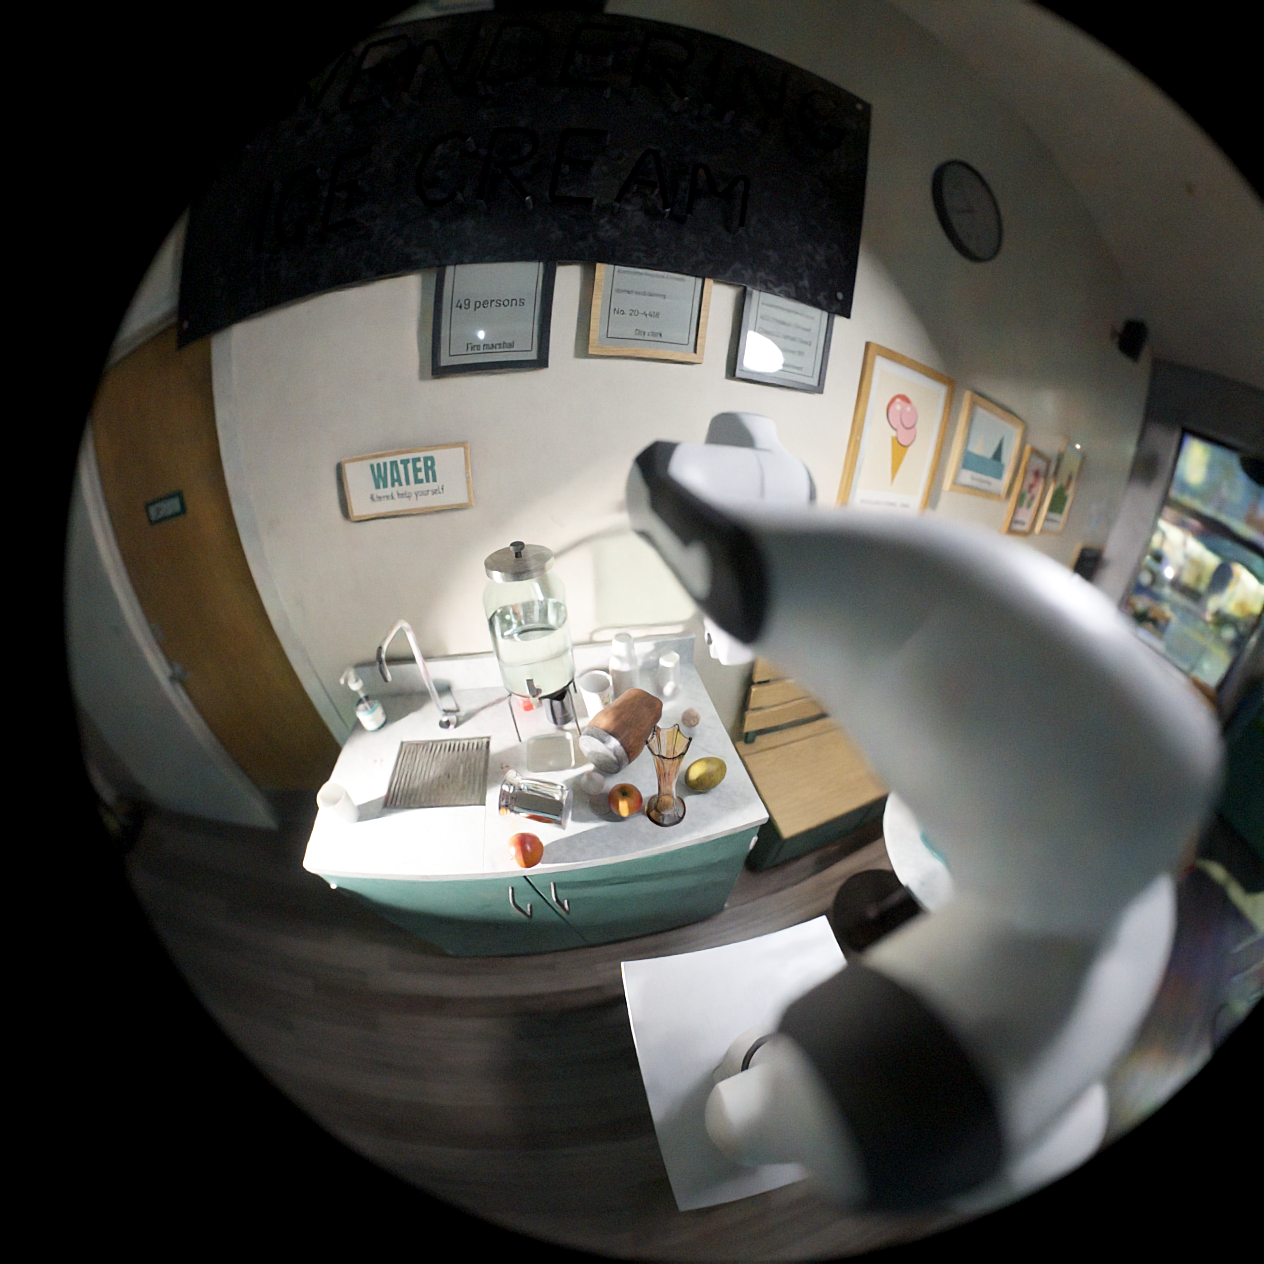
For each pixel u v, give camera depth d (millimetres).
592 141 355
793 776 1292
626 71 260
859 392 886
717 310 677
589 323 603
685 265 573
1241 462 730
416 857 439
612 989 806
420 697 779
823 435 929
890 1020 52
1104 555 2567
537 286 508
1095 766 52
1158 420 1749
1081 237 790
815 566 140
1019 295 884
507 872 486
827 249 631
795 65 305
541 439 687
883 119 447
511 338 543
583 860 541
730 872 810
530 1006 673
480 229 388
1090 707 58
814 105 390
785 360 768
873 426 955
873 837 1470
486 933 622
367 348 426
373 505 563
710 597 173
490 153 282
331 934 544
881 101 406
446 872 439
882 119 447
